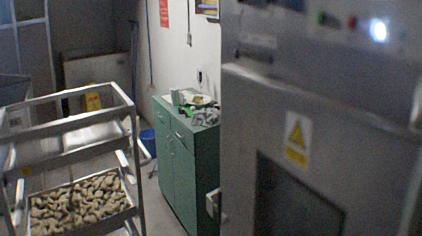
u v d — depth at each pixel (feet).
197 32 8.754
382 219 1.810
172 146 7.796
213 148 6.811
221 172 3.807
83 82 14.976
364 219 1.957
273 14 2.756
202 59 8.725
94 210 4.505
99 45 18.517
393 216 1.728
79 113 15.198
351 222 2.074
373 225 1.884
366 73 1.986
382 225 1.813
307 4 2.380
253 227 3.306
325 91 2.353
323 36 2.286
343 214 2.133
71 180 5.223
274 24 2.767
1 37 12.108
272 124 2.752
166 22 10.829
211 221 7.319
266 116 2.813
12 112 8.042
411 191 1.603
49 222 4.183
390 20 1.736
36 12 15.779
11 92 10.305
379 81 1.895
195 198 6.881
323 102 2.212
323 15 2.222
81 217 4.358
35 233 3.909
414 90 1.657
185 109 7.644
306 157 2.421
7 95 10.230
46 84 13.898
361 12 1.939
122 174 5.737
